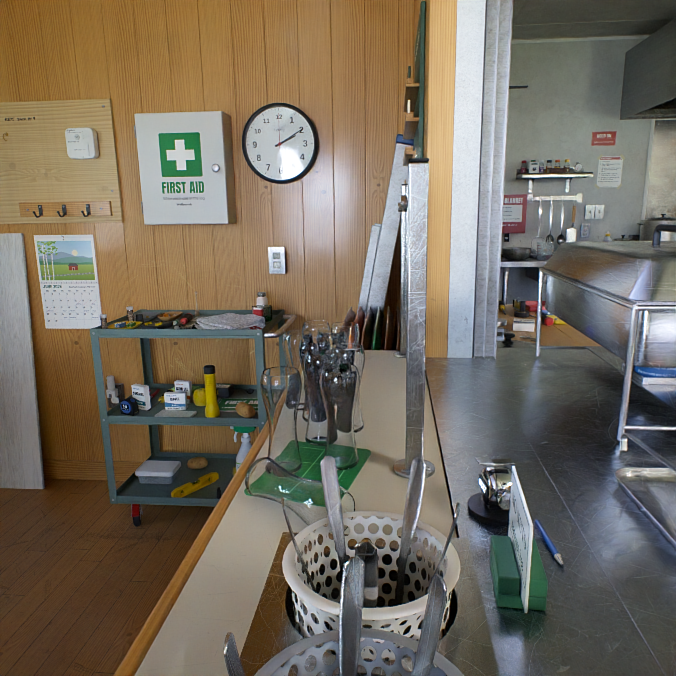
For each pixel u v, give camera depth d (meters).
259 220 2.438
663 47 3.780
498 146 1.290
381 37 2.233
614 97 4.479
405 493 0.734
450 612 0.460
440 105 1.271
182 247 2.495
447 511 0.689
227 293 2.524
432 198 1.318
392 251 1.991
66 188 2.462
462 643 0.339
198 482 2.377
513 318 2.217
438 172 1.304
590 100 4.499
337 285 2.473
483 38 1.232
